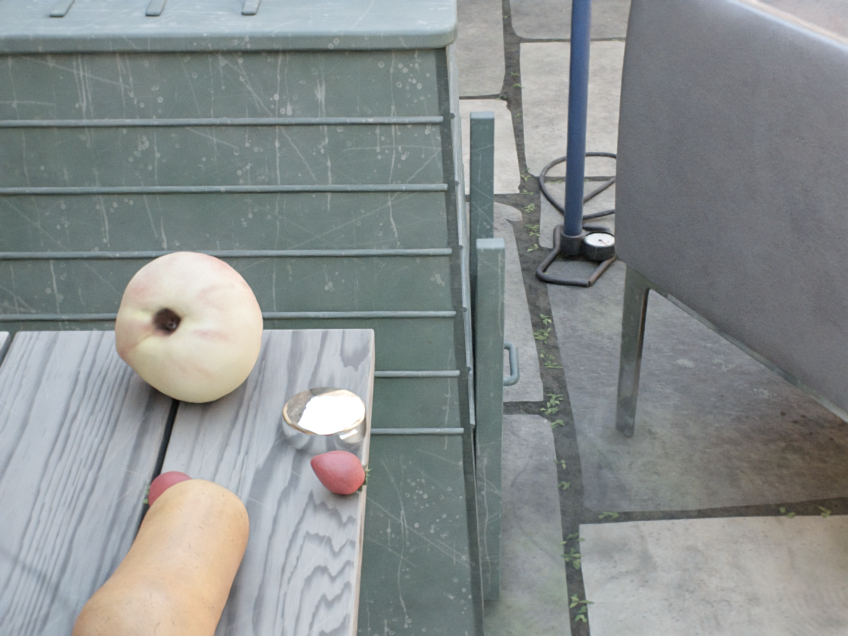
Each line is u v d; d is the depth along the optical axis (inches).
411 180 63.25
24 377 34.62
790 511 84.27
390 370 67.31
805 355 72.87
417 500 70.39
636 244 82.91
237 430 32.65
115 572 25.80
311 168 63.05
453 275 65.20
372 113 61.95
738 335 77.16
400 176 63.17
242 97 61.69
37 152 62.84
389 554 71.77
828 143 67.57
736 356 98.39
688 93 75.39
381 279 65.31
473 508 70.56
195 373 31.97
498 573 77.28
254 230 64.33
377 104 61.77
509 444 90.16
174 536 26.37
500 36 151.45
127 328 32.26
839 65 66.14
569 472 87.72
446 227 64.19
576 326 101.98
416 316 65.90
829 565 80.15
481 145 81.70
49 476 31.29
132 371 34.78
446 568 72.10
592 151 126.78
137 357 32.38
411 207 63.80
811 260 70.54
